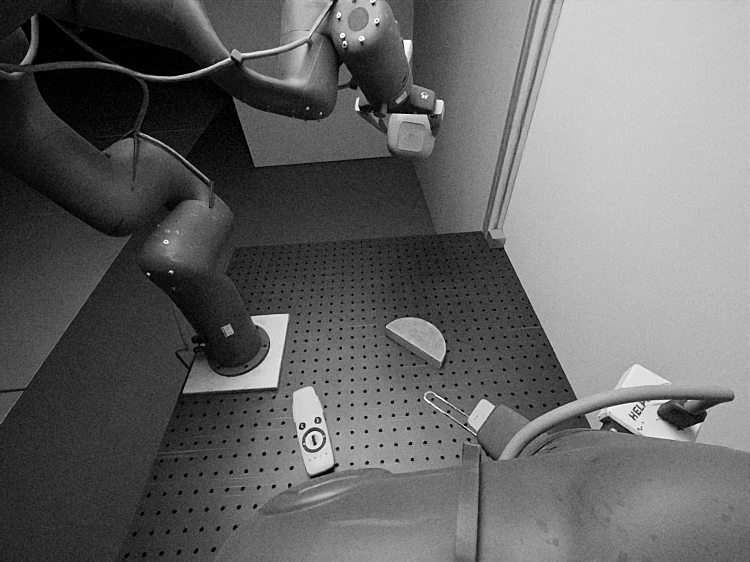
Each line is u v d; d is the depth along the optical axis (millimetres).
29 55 356
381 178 2697
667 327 416
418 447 574
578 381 612
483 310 778
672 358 411
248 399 654
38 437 1363
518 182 804
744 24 311
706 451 63
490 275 851
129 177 443
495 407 232
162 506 529
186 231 490
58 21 369
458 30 1387
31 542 1120
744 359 330
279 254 944
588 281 564
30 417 1424
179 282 489
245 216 2405
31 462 1297
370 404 630
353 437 590
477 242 943
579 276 588
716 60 337
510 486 75
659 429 170
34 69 325
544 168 681
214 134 3478
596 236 536
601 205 520
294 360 703
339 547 72
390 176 2713
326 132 2747
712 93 343
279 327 748
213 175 2856
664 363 423
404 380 661
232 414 628
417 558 66
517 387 641
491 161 1170
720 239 345
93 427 1382
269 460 570
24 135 371
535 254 743
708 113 349
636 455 67
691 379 388
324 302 812
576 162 575
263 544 79
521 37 895
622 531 56
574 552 59
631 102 448
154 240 470
